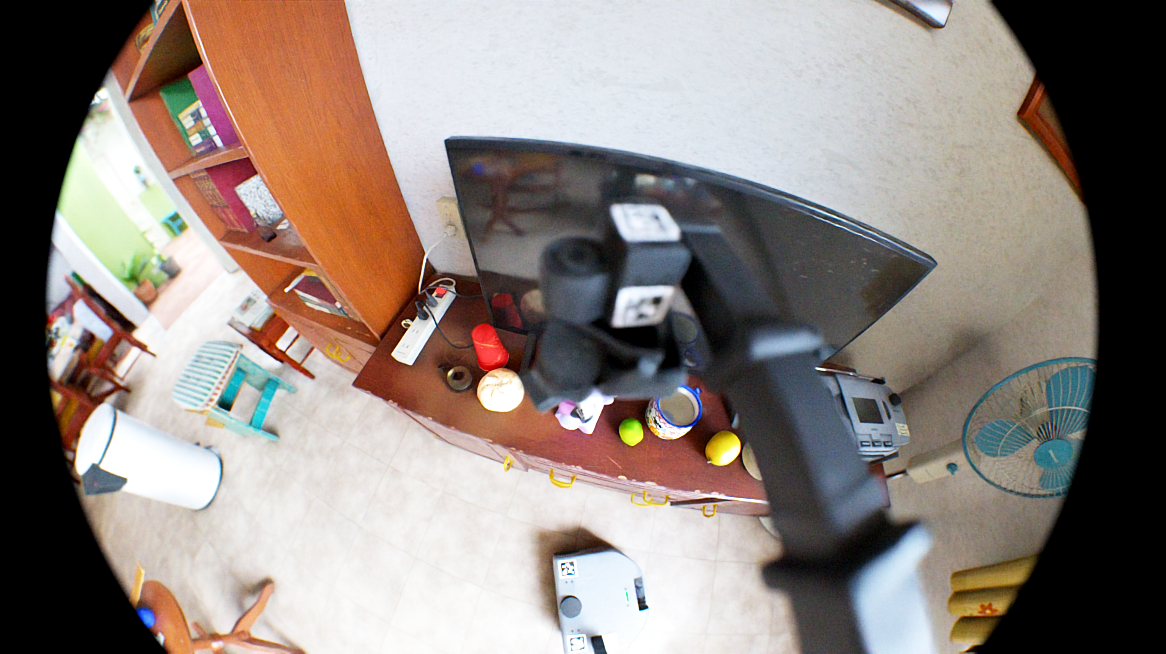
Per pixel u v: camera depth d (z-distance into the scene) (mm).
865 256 265
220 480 796
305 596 615
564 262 149
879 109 262
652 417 515
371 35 355
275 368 1273
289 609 557
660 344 162
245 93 224
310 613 576
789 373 97
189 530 581
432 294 786
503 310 577
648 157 280
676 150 449
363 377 597
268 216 605
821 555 60
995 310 360
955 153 232
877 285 286
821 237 273
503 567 838
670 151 453
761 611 695
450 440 913
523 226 393
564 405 455
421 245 805
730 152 420
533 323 585
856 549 53
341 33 320
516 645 652
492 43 363
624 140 461
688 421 540
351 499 920
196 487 652
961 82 154
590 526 957
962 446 309
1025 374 273
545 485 1057
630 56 346
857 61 230
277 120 294
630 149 471
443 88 440
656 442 543
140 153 711
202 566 507
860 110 279
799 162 386
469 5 313
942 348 530
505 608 739
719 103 364
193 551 528
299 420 1104
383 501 941
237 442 951
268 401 1009
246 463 898
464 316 738
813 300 345
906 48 176
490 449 745
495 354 603
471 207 387
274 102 275
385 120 510
